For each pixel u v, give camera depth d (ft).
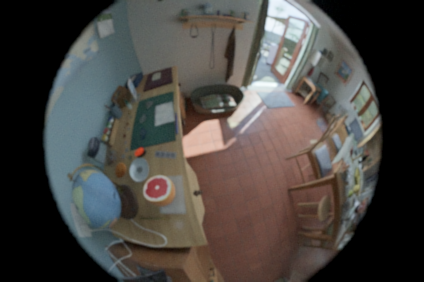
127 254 0.396
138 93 1.981
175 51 2.996
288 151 4.114
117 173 1.113
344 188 0.937
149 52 2.608
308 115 5.454
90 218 0.218
